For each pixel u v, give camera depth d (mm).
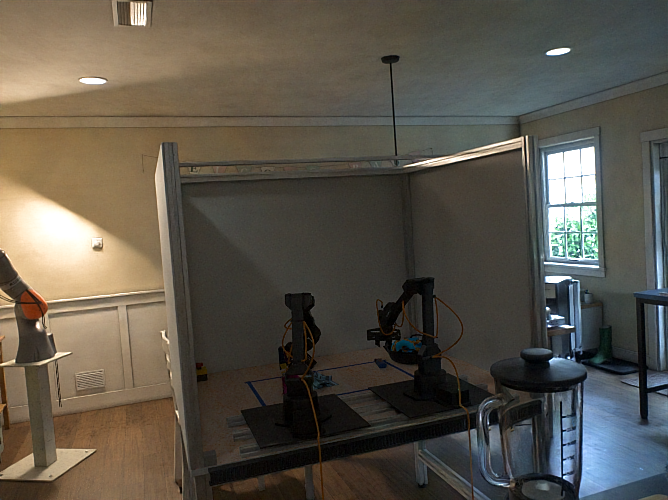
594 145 5410
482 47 3531
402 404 2038
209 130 5218
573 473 836
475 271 2531
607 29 3332
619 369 5054
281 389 2437
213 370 2789
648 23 3270
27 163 4704
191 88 4074
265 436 1822
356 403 2189
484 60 3847
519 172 2180
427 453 3083
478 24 3082
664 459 3289
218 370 2797
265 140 5406
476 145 6239
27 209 4715
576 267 5748
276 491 3219
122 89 3969
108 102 4336
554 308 5057
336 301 2996
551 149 6120
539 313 2098
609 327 5293
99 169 4900
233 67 3602
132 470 3632
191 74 3700
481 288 2497
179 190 1649
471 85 4605
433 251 2887
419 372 2131
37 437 3751
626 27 3318
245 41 3103
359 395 2192
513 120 6371
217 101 4560
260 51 3303
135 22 2694
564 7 2905
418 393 2118
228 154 5286
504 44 3498
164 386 5131
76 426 4538
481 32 3227
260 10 2663
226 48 3203
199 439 1692
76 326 4870
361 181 3022
